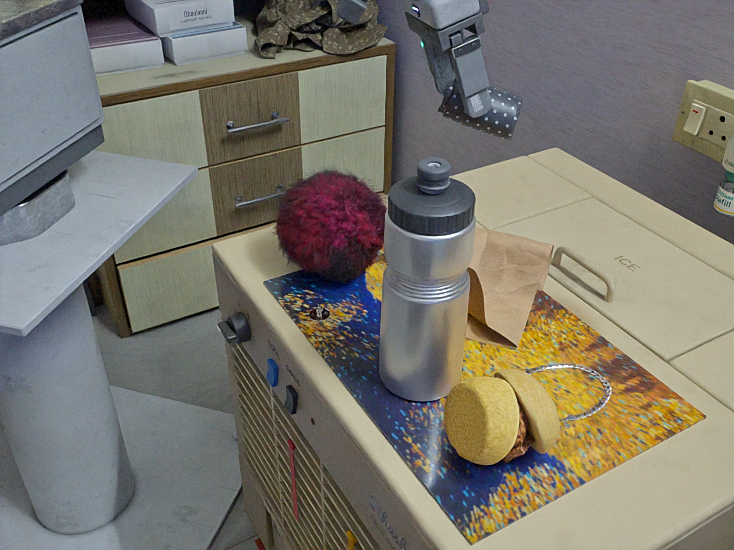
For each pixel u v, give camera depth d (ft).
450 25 2.367
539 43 3.969
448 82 2.756
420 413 2.052
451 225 1.764
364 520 2.132
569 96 3.888
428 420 2.031
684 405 2.087
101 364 3.519
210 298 5.277
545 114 4.086
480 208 3.011
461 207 1.770
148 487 4.051
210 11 4.646
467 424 1.821
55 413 3.329
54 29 2.673
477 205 3.031
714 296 2.535
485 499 1.816
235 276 2.617
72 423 3.408
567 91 3.890
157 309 5.092
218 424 4.437
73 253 2.726
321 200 2.414
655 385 2.152
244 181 4.996
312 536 2.720
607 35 3.553
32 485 3.616
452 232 1.777
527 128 4.250
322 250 2.422
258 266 2.655
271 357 2.496
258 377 2.736
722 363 2.248
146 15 4.617
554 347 2.288
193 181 4.799
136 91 4.311
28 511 3.916
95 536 3.794
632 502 1.824
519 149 4.366
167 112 4.472
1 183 2.571
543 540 1.733
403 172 5.637
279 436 2.767
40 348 3.122
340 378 2.166
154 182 3.185
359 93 5.110
